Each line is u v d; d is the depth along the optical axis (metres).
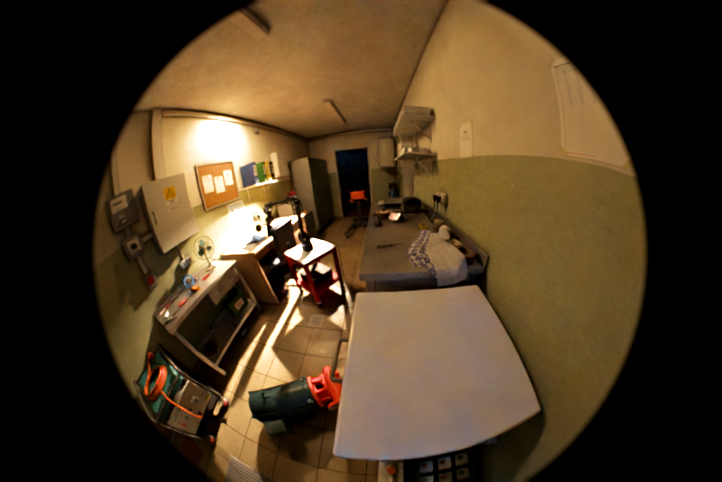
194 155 0.761
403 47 0.537
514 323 0.385
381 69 0.896
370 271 0.663
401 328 0.453
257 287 1.548
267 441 0.402
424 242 0.854
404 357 0.365
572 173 0.136
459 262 0.612
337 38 0.416
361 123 2.794
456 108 0.574
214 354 0.775
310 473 0.265
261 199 2.069
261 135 1.758
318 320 1.466
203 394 0.390
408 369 0.332
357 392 0.287
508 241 0.449
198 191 0.940
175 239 0.667
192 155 0.736
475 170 0.600
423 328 0.442
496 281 0.526
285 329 1.348
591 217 0.109
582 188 0.118
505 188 0.425
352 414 0.236
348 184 5.873
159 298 0.501
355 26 0.307
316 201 3.236
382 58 0.711
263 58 0.403
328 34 0.357
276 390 0.620
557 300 0.216
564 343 0.155
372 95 1.511
